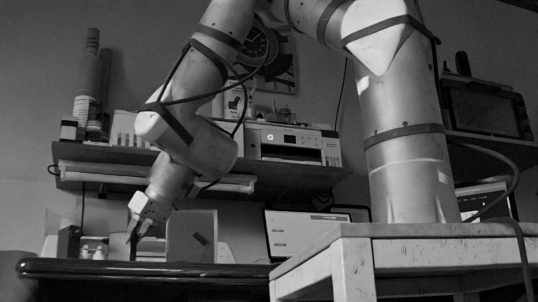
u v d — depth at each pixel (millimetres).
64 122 1629
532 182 2698
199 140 1005
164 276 1000
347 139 2360
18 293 1288
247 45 2316
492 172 2400
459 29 2942
